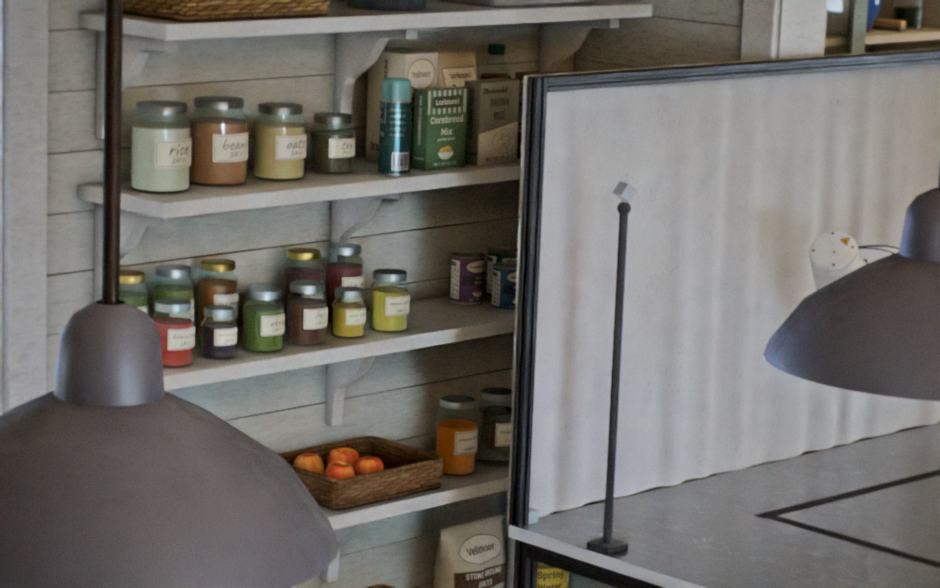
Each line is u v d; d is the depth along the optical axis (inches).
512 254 233.02
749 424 228.10
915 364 108.95
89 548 76.99
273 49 215.20
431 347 234.36
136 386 81.21
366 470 219.73
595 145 208.20
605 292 212.21
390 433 232.41
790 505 216.91
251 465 81.69
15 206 198.31
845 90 230.09
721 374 224.72
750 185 222.71
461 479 226.66
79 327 81.16
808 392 234.09
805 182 227.93
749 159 222.09
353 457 222.45
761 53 224.76
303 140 209.07
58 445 79.54
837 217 232.30
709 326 222.03
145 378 81.43
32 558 76.93
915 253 113.34
